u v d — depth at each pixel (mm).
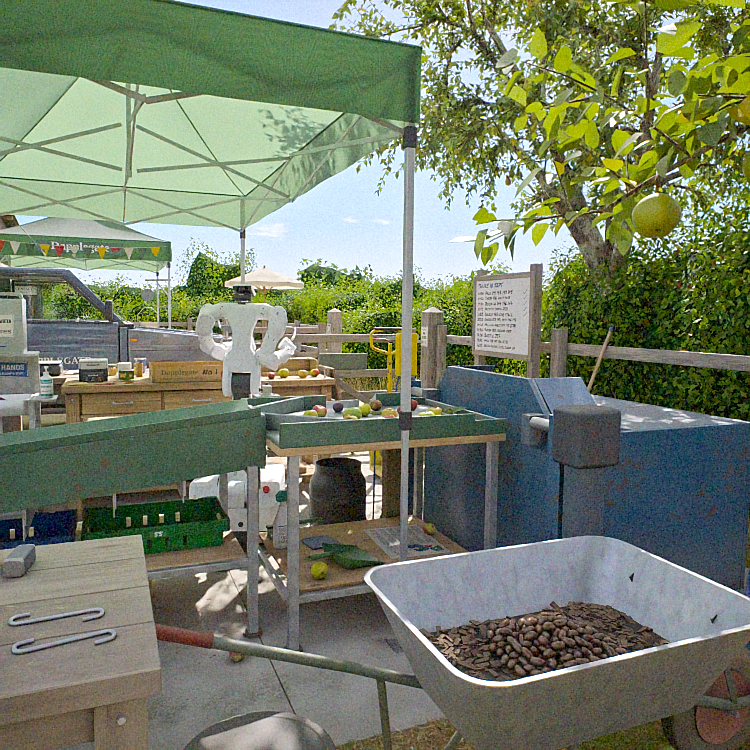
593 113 1243
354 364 6837
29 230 9108
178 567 2617
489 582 1988
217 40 2188
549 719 1423
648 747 2052
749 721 2007
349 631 2787
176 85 2148
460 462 3510
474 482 3379
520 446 2992
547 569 2073
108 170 4874
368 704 2268
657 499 2911
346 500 3529
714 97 1000
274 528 3074
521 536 2999
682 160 1191
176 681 2395
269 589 3201
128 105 3663
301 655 1713
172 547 2791
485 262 1334
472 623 1904
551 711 1410
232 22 2200
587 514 2439
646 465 2870
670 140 1181
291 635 2587
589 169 1325
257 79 2250
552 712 1413
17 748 1002
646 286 5284
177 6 2131
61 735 1024
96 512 2996
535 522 2897
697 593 1822
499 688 1305
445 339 6913
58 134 4398
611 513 2816
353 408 2954
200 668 2484
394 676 1771
